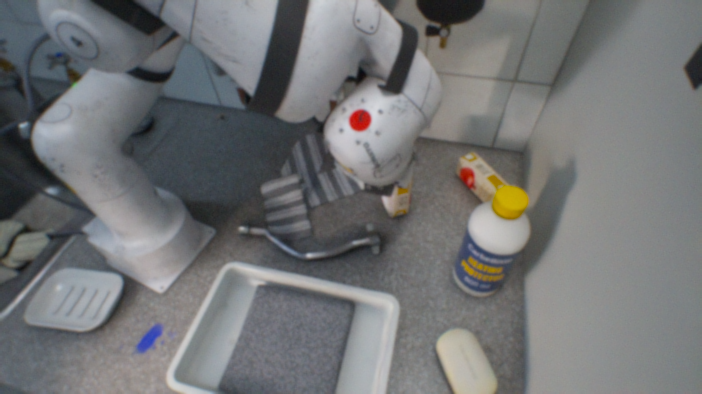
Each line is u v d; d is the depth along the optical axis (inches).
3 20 34.27
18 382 19.96
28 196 40.88
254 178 28.63
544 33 22.12
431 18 19.15
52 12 10.82
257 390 18.61
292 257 24.04
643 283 10.70
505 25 22.38
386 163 13.21
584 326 13.71
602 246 13.53
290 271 23.40
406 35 12.05
